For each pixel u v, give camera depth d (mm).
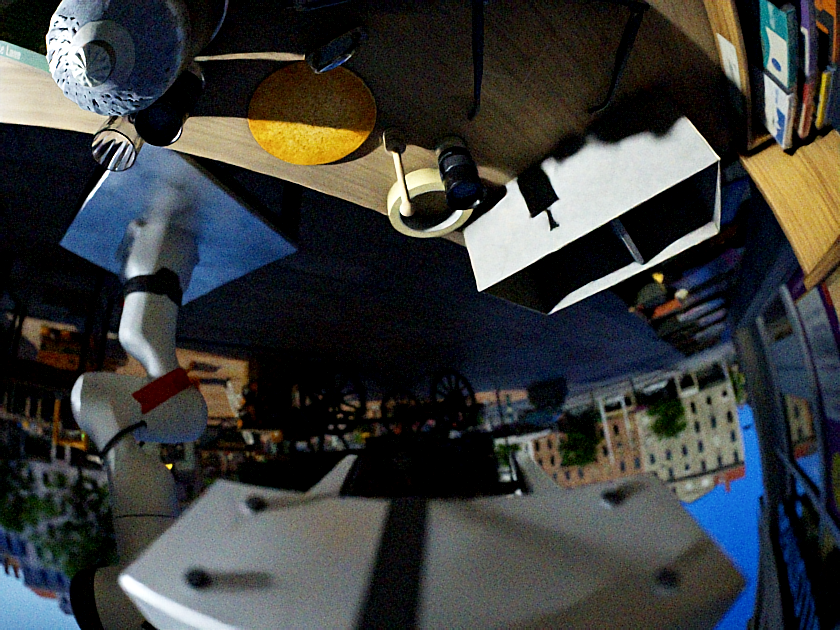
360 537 64
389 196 367
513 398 11361
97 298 1289
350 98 241
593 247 453
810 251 190
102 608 132
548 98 257
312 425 3267
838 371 768
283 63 197
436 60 218
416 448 3919
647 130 238
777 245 1005
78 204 442
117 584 165
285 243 625
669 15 143
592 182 288
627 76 220
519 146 319
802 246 199
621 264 415
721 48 146
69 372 1072
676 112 210
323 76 215
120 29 70
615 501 63
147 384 408
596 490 71
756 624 1762
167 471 360
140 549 245
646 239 386
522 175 359
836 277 143
